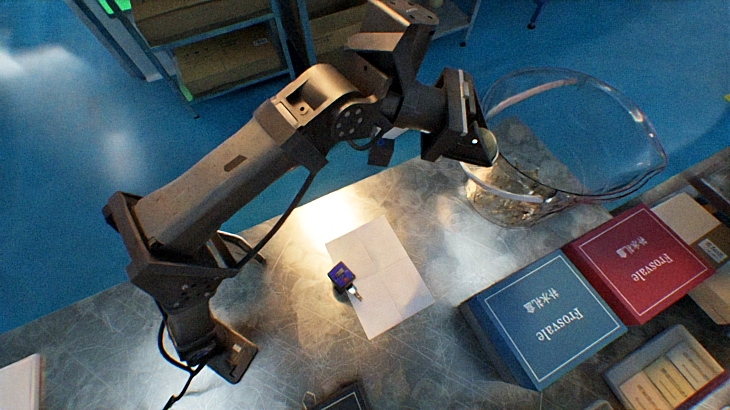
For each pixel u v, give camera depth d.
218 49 1.877
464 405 0.562
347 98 0.278
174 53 2.038
